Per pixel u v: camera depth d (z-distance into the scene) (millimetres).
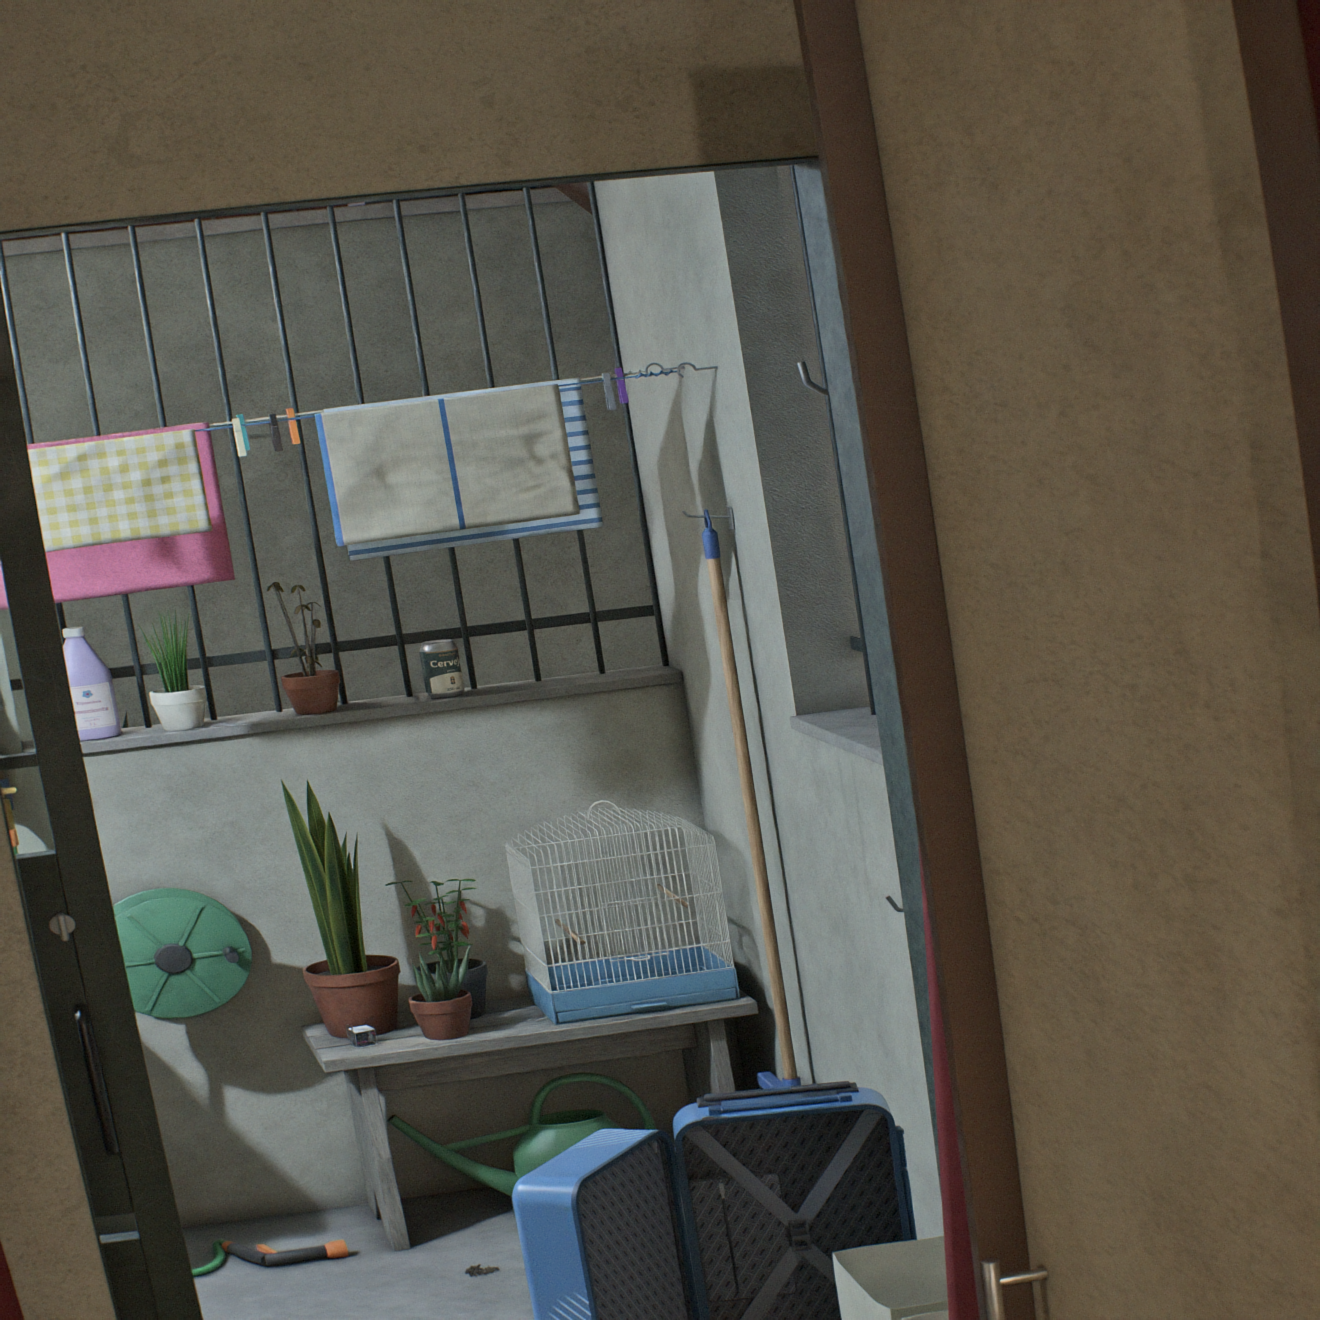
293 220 8077
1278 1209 1653
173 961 5310
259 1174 5548
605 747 5581
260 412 8151
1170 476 1624
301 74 2898
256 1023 5510
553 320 8287
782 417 4798
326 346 8166
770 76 2996
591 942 5553
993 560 1932
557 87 2953
